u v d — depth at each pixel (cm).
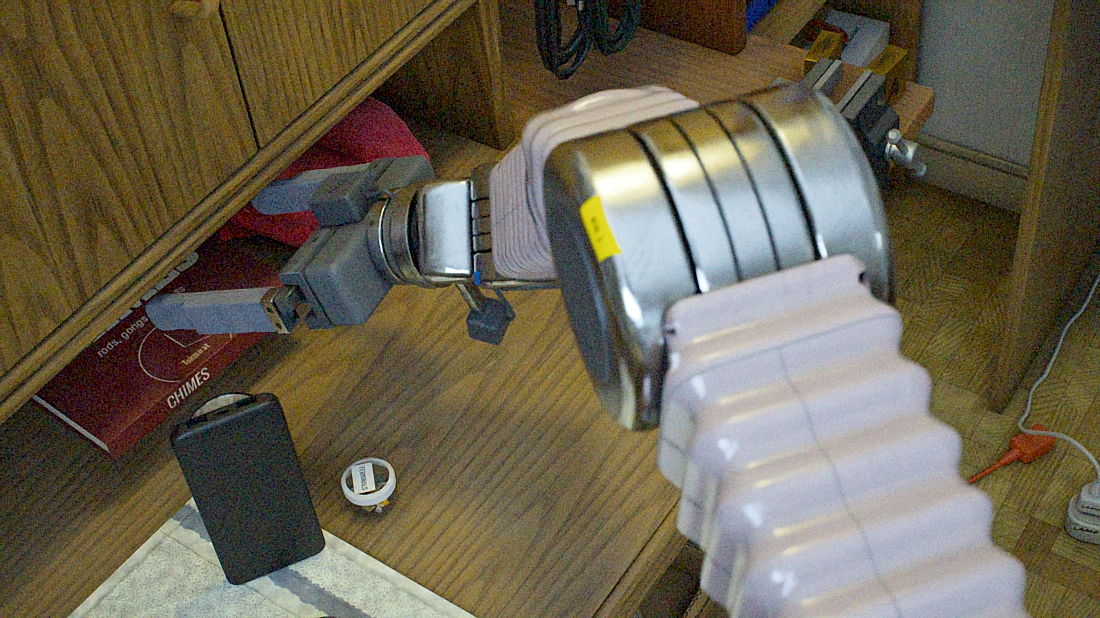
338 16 108.5
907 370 48.4
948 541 45.9
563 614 100.0
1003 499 187.3
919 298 212.5
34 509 109.8
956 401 198.9
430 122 137.1
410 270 96.9
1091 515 180.0
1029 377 200.7
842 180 50.9
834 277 50.4
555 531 104.8
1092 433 193.3
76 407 107.6
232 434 93.6
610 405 55.0
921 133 224.2
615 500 106.2
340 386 115.9
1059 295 202.4
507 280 91.6
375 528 106.2
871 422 48.0
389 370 116.7
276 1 102.4
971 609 44.7
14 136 87.2
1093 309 208.3
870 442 47.2
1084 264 211.1
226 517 98.0
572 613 100.0
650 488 106.7
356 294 97.0
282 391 116.0
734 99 55.2
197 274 116.3
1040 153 166.5
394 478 106.3
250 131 104.8
